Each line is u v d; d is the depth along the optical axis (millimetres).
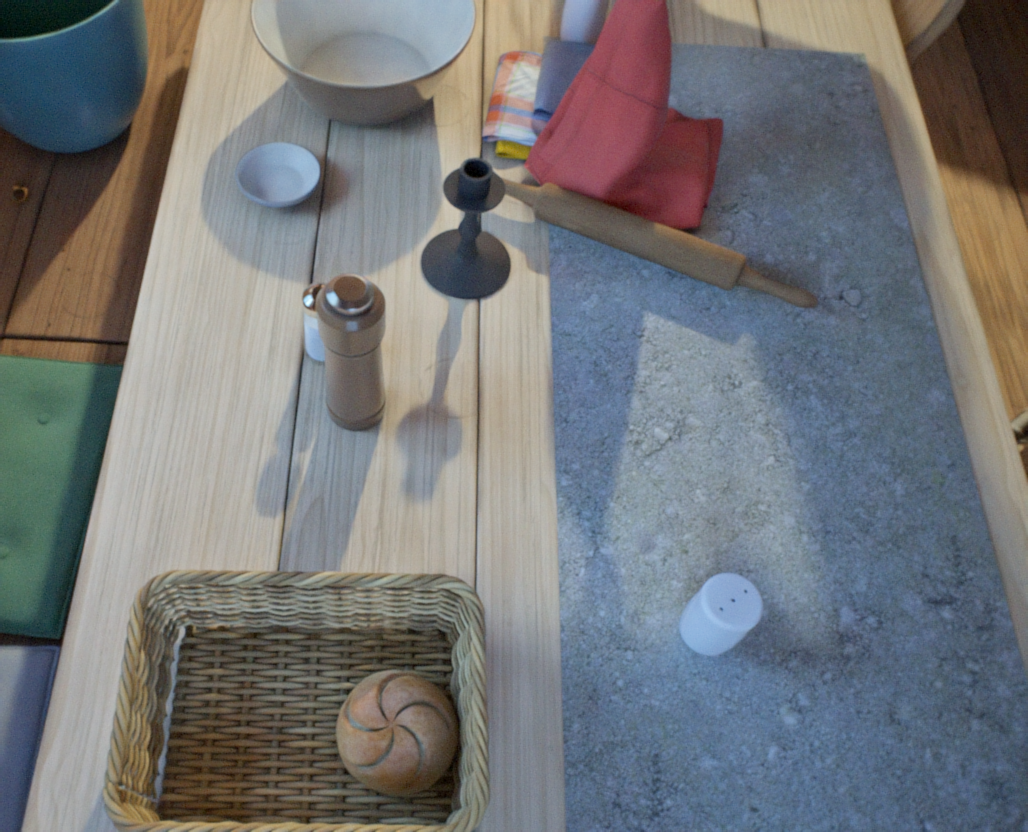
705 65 1131
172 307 948
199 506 848
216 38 1130
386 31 1125
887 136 1087
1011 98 2234
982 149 2154
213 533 836
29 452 1174
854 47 1156
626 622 808
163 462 867
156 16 1593
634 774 750
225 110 1076
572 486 866
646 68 906
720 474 876
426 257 980
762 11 1182
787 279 984
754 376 927
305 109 1080
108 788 654
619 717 770
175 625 777
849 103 1108
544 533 845
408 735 706
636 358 933
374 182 1032
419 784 711
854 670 794
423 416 898
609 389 916
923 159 1072
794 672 792
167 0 1612
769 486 872
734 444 891
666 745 761
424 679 748
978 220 2054
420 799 733
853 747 765
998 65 2286
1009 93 2241
